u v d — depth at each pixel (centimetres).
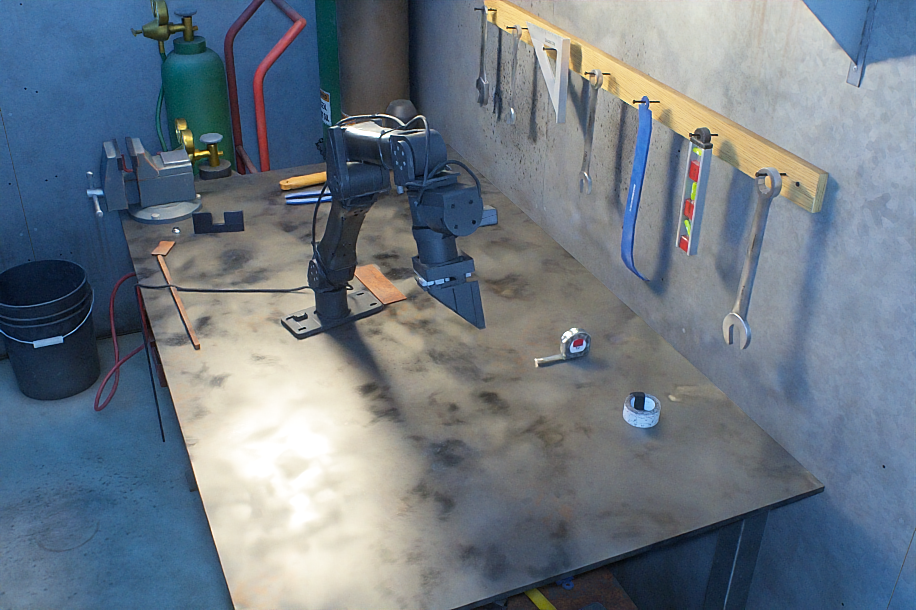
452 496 144.7
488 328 184.8
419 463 151.0
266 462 150.7
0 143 292.0
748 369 171.7
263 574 130.8
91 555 249.2
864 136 135.8
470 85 261.0
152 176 217.9
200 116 263.3
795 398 161.2
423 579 130.5
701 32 165.1
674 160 180.2
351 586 129.3
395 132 142.9
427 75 289.1
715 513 142.2
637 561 225.4
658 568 216.6
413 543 136.3
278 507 142.1
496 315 188.9
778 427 166.9
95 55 290.9
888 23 127.7
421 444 155.0
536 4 217.7
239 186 239.3
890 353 139.3
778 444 156.0
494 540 137.0
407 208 229.6
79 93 294.4
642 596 226.4
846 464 152.6
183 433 156.4
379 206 230.4
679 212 182.1
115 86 297.7
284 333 182.4
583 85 205.6
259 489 145.3
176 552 250.8
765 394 168.6
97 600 236.4
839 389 150.8
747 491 146.3
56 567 245.3
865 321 142.7
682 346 190.1
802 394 159.3
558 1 208.3
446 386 168.6
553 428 159.0
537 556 134.4
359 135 148.9
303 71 319.6
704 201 167.0
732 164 161.6
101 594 238.0
